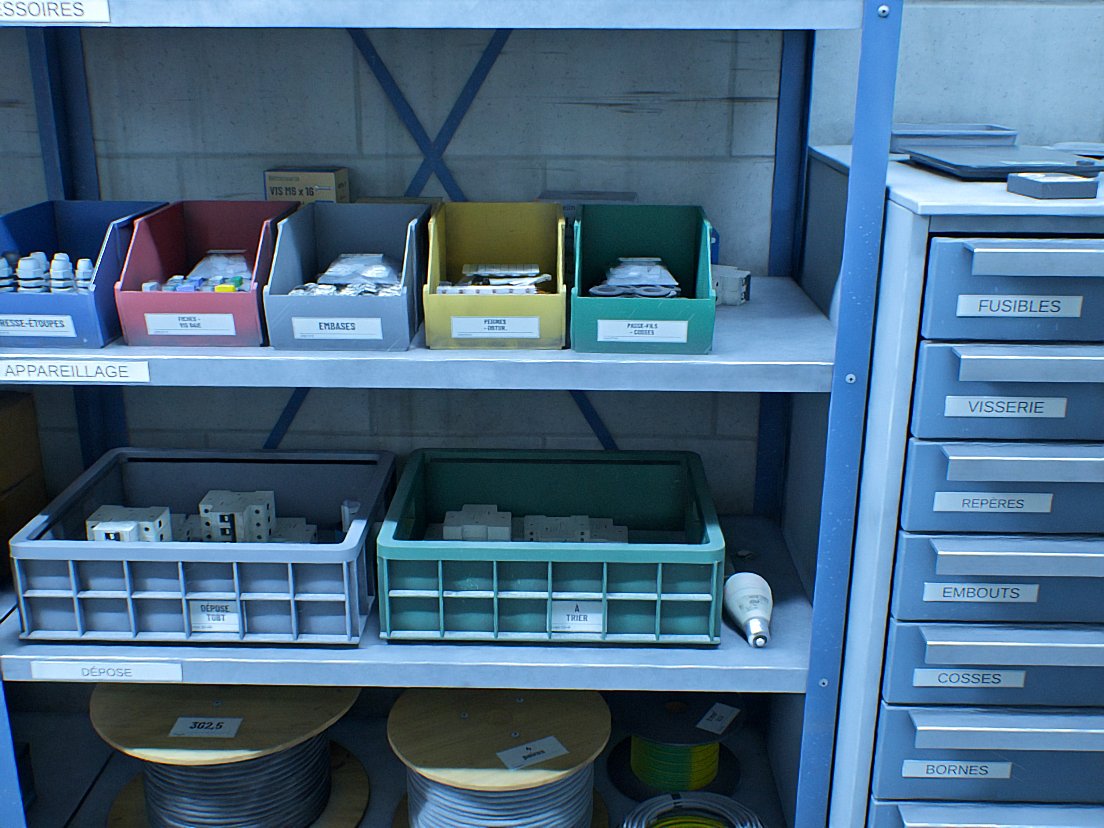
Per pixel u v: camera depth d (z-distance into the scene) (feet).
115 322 4.221
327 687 5.199
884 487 3.833
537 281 4.471
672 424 5.611
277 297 4.002
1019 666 3.965
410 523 5.028
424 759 4.858
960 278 3.547
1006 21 4.998
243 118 5.196
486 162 5.235
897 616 3.916
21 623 4.484
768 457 5.638
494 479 5.362
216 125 5.209
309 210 4.590
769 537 5.477
